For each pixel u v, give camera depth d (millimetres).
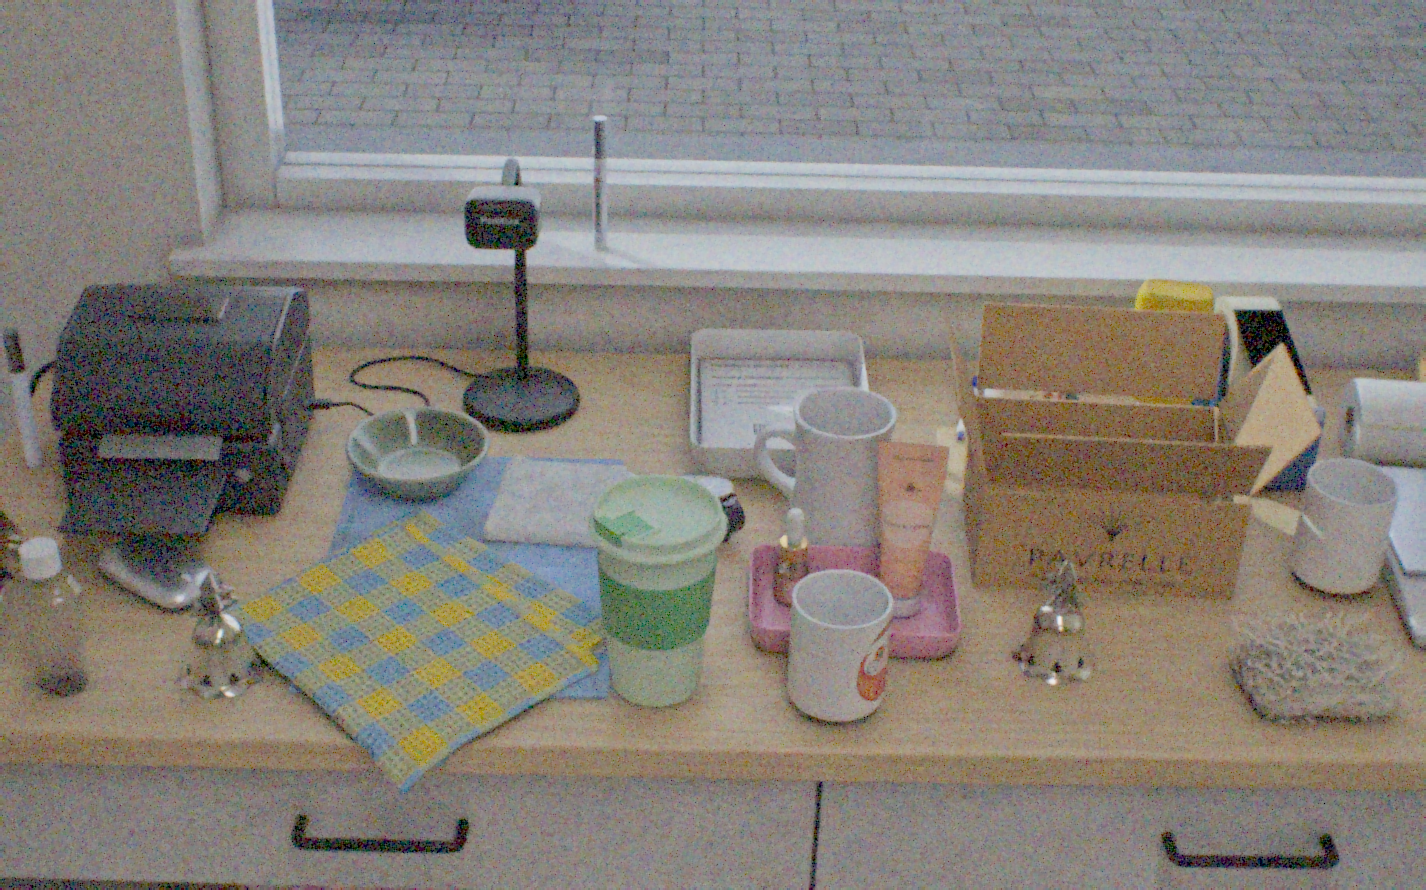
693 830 1503
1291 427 1556
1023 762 1427
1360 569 1582
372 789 1483
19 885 2370
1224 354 1817
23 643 1511
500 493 1684
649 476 1443
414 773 1394
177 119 1841
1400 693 1497
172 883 2257
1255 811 1492
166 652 1506
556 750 1422
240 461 1638
